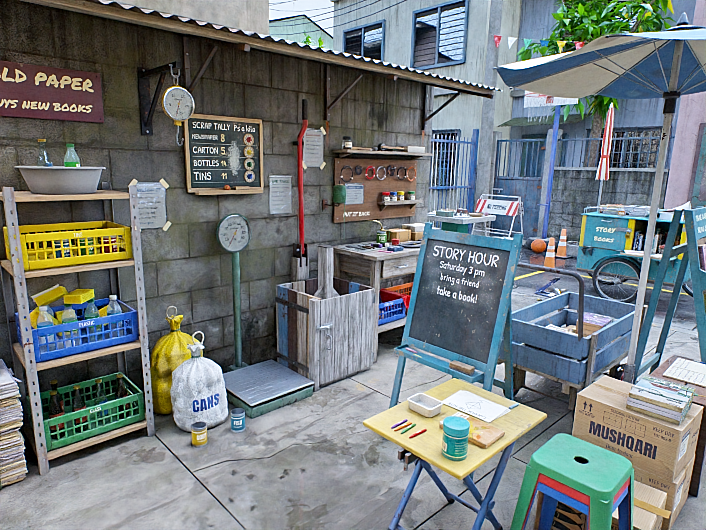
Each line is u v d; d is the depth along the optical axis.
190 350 2.582
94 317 2.355
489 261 2.232
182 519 1.963
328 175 3.592
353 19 11.774
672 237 2.590
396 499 2.106
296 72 3.253
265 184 3.237
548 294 5.386
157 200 2.763
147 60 2.605
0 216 2.275
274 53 3.117
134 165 2.651
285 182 3.338
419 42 10.452
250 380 3.012
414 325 2.503
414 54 10.589
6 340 2.383
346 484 2.198
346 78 3.553
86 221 2.536
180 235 2.896
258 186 3.187
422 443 1.607
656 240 4.990
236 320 3.141
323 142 3.508
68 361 2.217
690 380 2.275
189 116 2.379
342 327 3.150
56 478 2.199
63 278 2.507
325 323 3.041
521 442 2.563
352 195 3.763
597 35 7.889
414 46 10.561
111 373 2.757
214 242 3.055
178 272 2.927
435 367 2.272
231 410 2.622
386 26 11.059
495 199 9.692
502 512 2.040
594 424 2.099
